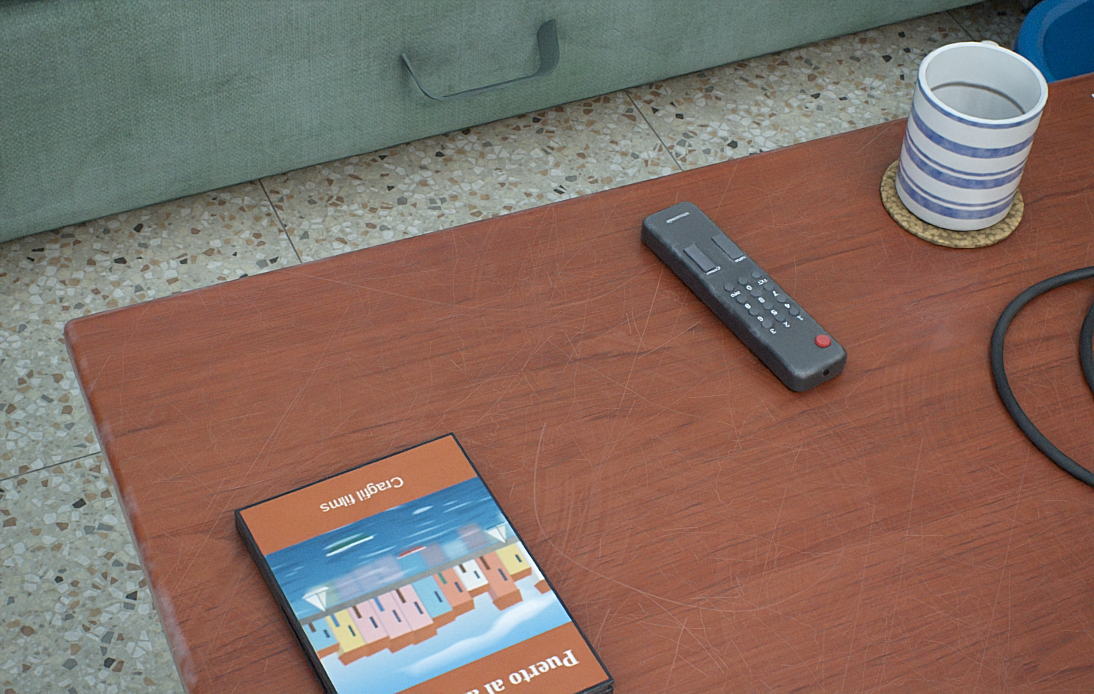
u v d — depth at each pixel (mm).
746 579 1114
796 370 1203
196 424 1169
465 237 1293
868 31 2200
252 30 1711
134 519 1121
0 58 1624
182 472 1144
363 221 1941
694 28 1936
